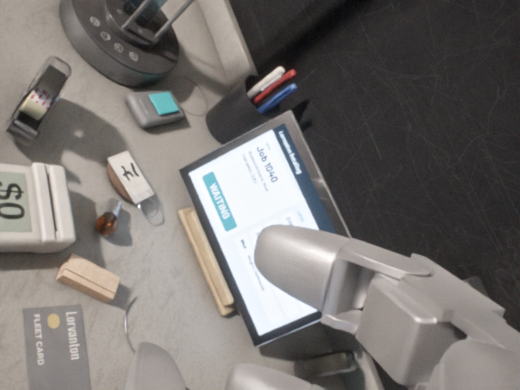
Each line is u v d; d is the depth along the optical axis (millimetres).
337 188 721
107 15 616
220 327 593
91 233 522
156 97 652
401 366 130
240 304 602
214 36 838
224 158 614
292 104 764
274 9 777
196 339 561
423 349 128
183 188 646
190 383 532
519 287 576
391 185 669
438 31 620
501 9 573
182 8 627
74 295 481
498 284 590
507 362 101
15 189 450
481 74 590
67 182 527
